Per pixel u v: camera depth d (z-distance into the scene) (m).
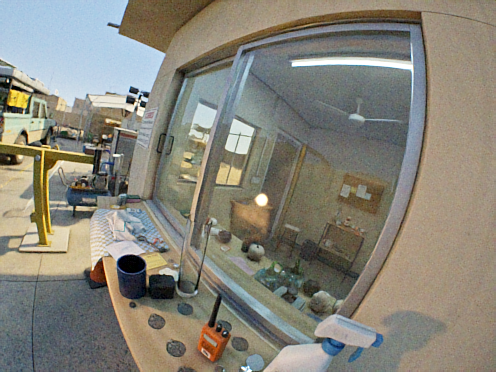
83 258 1.247
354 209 2.689
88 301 0.860
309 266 2.702
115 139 2.893
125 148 2.911
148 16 0.933
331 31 0.331
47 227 1.156
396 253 0.209
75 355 0.408
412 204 0.204
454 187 0.154
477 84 0.107
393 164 2.293
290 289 0.683
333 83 1.493
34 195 0.889
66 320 0.585
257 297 0.523
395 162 2.271
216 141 0.613
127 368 0.544
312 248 2.847
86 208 2.126
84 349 0.490
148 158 0.989
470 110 0.127
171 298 0.408
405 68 0.736
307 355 0.179
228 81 0.580
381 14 0.224
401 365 0.136
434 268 0.159
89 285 1.009
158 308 0.357
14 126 1.496
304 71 1.475
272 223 3.455
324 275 2.481
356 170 2.722
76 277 0.991
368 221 2.503
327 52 1.065
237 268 0.669
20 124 1.739
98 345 0.582
